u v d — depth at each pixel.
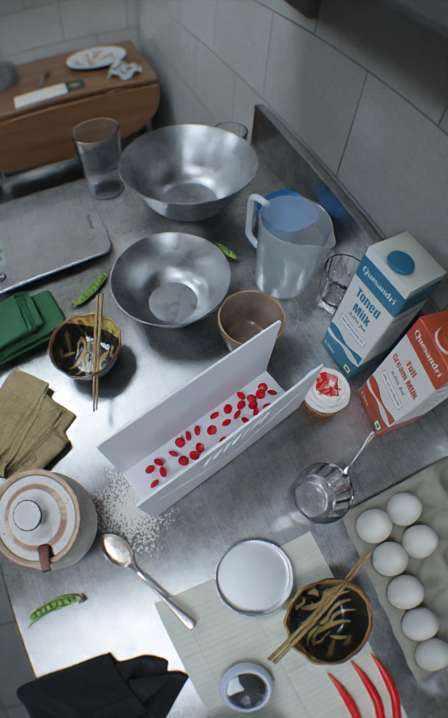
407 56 0.386
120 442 0.395
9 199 1.735
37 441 0.481
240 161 0.685
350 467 0.506
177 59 1.154
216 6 0.762
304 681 0.374
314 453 0.512
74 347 0.553
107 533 0.447
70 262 0.616
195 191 0.729
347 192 0.622
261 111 0.732
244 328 0.585
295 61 0.598
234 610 0.401
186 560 0.440
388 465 0.509
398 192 0.510
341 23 0.455
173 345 0.575
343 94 0.528
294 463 0.505
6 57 1.333
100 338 0.521
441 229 0.460
